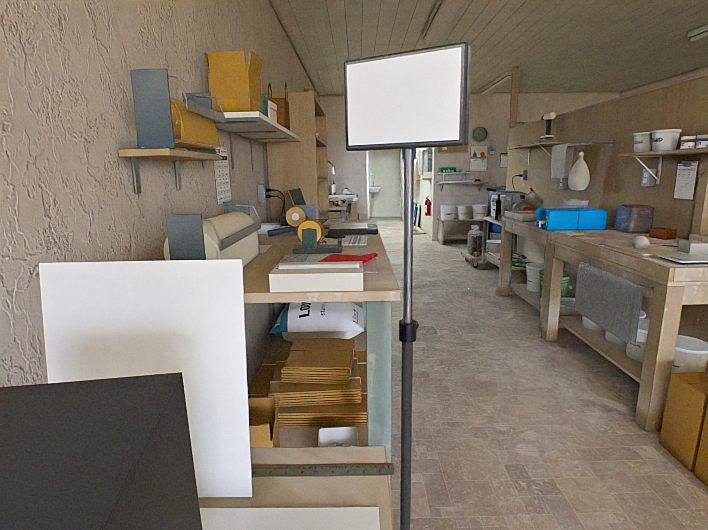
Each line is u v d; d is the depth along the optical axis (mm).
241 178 2209
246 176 2309
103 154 1001
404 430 909
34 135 781
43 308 582
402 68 721
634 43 4087
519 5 3134
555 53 4446
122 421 297
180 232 1103
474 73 5344
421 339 2983
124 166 1093
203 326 582
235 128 1861
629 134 2882
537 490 1541
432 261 5573
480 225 7029
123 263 577
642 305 2783
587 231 2737
